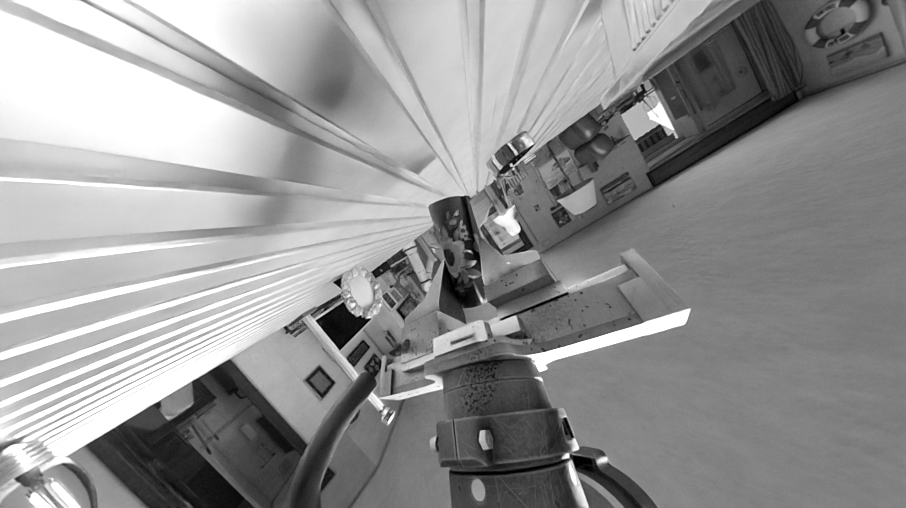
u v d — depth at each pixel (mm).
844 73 2803
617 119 3813
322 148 85
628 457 1092
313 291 401
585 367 1698
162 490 1316
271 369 1862
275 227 123
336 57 57
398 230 390
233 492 1868
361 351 2732
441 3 62
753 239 1726
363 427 2212
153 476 1334
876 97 2176
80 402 147
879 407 741
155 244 74
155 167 58
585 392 1527
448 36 74
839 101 2565
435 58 80
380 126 96
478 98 134
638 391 1327
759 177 2335
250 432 2732
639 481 994
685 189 3163
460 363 103
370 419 2329
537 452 74
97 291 76
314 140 79
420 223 501
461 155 216
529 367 103
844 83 2846
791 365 997
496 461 74
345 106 74
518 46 106
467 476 80
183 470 1539
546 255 4354
